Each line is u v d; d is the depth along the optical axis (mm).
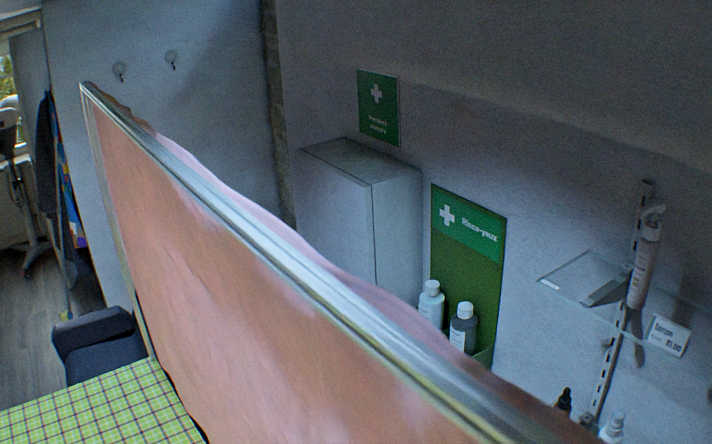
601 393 863
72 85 2701
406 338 333
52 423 1545
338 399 492
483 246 1058
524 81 850
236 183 3548
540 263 941
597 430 905
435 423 373
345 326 368
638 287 642
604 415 882
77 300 3685
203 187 589
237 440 1065
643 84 658
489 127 954
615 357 830
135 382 1769
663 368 746
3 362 2974
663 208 590
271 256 440
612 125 727
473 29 908
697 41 561
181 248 881
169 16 2888
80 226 3076
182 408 1659
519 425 261
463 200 1072
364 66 1233
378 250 1174
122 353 2473
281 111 3366
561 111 803
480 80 936
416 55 1064
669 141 649
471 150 1014
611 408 864
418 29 1033
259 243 456
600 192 783
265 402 726
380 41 1151
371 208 1125
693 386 696
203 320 918
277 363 627
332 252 1309
